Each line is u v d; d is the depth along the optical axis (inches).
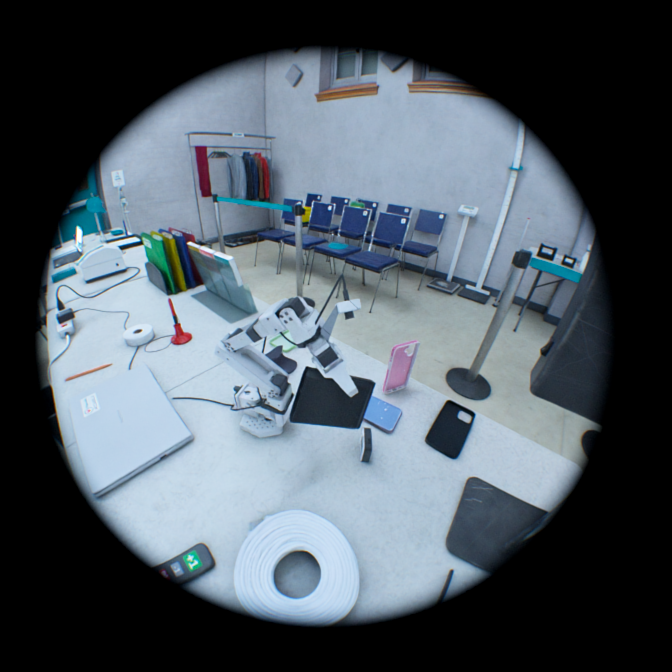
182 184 145.21
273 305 15.64
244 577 11.08
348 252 106.17
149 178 129.69
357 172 140.18
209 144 145.95
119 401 21.48
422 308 105.15
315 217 125.83
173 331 32.72
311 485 17.55
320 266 143.04
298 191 173.94
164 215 145.21
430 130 106.86
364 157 133.55
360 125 126.56
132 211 130.55
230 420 21.81
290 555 13.78
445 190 115.01
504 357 79.15
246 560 11.79
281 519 13.64
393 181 129.42
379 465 19.01
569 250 90.99
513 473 18.24
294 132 154.73
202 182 141.02
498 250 110.81
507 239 106.37
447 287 120.72
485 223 109.77
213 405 23.06
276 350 25.99
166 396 22.64
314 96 134.47
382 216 103.28
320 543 12.74
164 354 28.71
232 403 23.40
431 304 108.76
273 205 90.16
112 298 40.18
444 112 99.21
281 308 14.45
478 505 15.99
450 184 112.37
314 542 12.84
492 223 107.81
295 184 172.99
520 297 112.24
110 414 20.18
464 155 102.90
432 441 20.76
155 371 26.26
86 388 23.31
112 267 47.95
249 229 195.61
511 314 105.33
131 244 65.72
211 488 16.83
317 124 142.05
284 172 174.70
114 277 48.03
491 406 61.66
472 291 121.65
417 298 113.14
